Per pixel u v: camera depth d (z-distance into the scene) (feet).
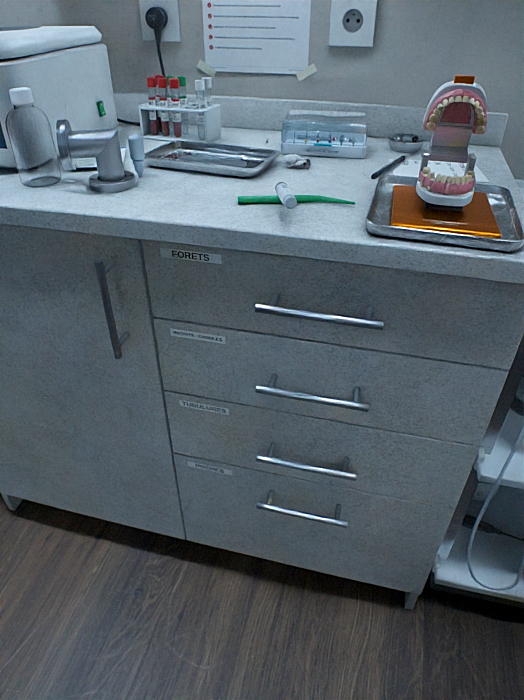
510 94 2.967
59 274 2.533
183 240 2.159
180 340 2.585
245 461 3.019
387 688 3.224
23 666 3.316
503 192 2.325
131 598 3.710
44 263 2.516
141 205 2.273
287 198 2.014
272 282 2.245
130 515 3.729
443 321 2.142
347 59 3.082
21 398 3.227
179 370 2.713
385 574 3.345
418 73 3.029
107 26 3.315
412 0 2.821
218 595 3.734
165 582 3.814
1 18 3.450
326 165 2.763
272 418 2.747
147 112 3.186
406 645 3.442
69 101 2.777
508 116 3.037
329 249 2.012
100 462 3.420
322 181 2.544
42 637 3.472
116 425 3.134
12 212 2.300
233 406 2.769
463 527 3.718
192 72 3.356
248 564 3.937
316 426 2.698
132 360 2.760
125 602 3.685
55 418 3.258
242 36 3.142
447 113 2.090
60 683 3.237
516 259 1.851
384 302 2.161
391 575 3.335
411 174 2.643
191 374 2.707
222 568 3.909
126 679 3.265
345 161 2.827
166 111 3.109
